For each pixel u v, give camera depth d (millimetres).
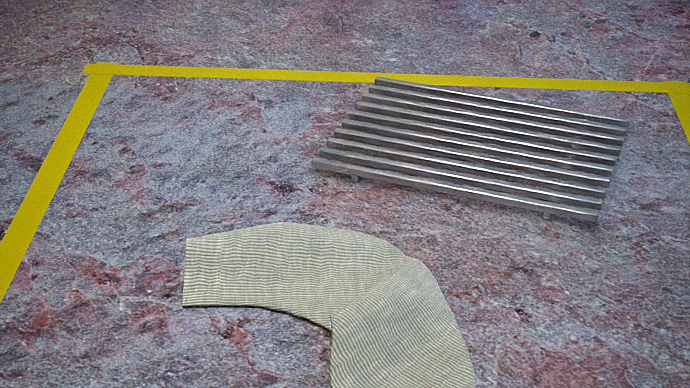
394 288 695
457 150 869
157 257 768
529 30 1083
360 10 1121
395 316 682
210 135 909
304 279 741
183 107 949
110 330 703
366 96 944
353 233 777
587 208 822
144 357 682
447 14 1114
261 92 972
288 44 1054
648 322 713
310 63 1020
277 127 921
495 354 686
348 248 759
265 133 912
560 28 1088
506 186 827
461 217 812
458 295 735
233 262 740
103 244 781
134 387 659
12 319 711
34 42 1054
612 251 777
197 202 826
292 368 674
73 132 911
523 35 1074
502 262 766
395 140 881
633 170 868
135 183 847
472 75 1002
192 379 666
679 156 886
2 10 1115
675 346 693
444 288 741
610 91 978
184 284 731
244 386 661
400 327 683
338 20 1100
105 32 1074
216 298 725
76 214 812
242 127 920
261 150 890
